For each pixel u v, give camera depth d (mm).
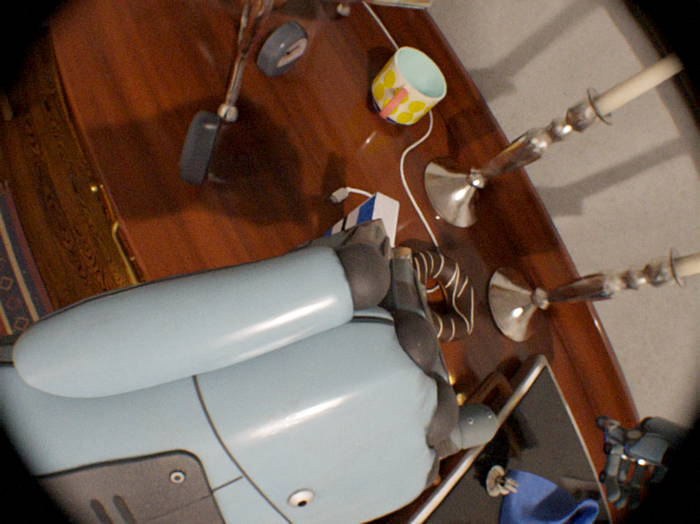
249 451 63
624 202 417
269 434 63
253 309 65
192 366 63
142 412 59
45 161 994
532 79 445
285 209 354
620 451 316
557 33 395
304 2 463
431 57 504
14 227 900
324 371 67
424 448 81
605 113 306
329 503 73
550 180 484
